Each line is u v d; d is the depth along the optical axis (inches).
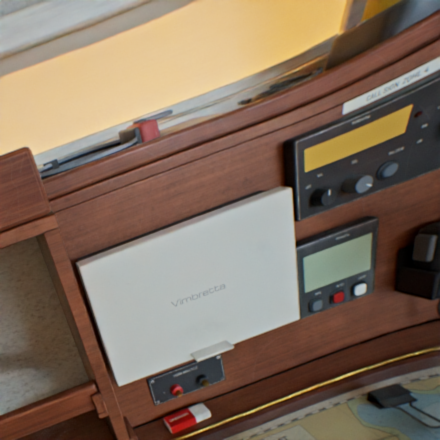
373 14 18.73
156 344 17.94
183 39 21.72
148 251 16.00
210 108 23.13
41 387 28.70
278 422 19.35
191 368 20.95
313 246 18.46
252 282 17.44
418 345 21.11
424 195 19.12
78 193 16.17
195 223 15.87
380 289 21.03
